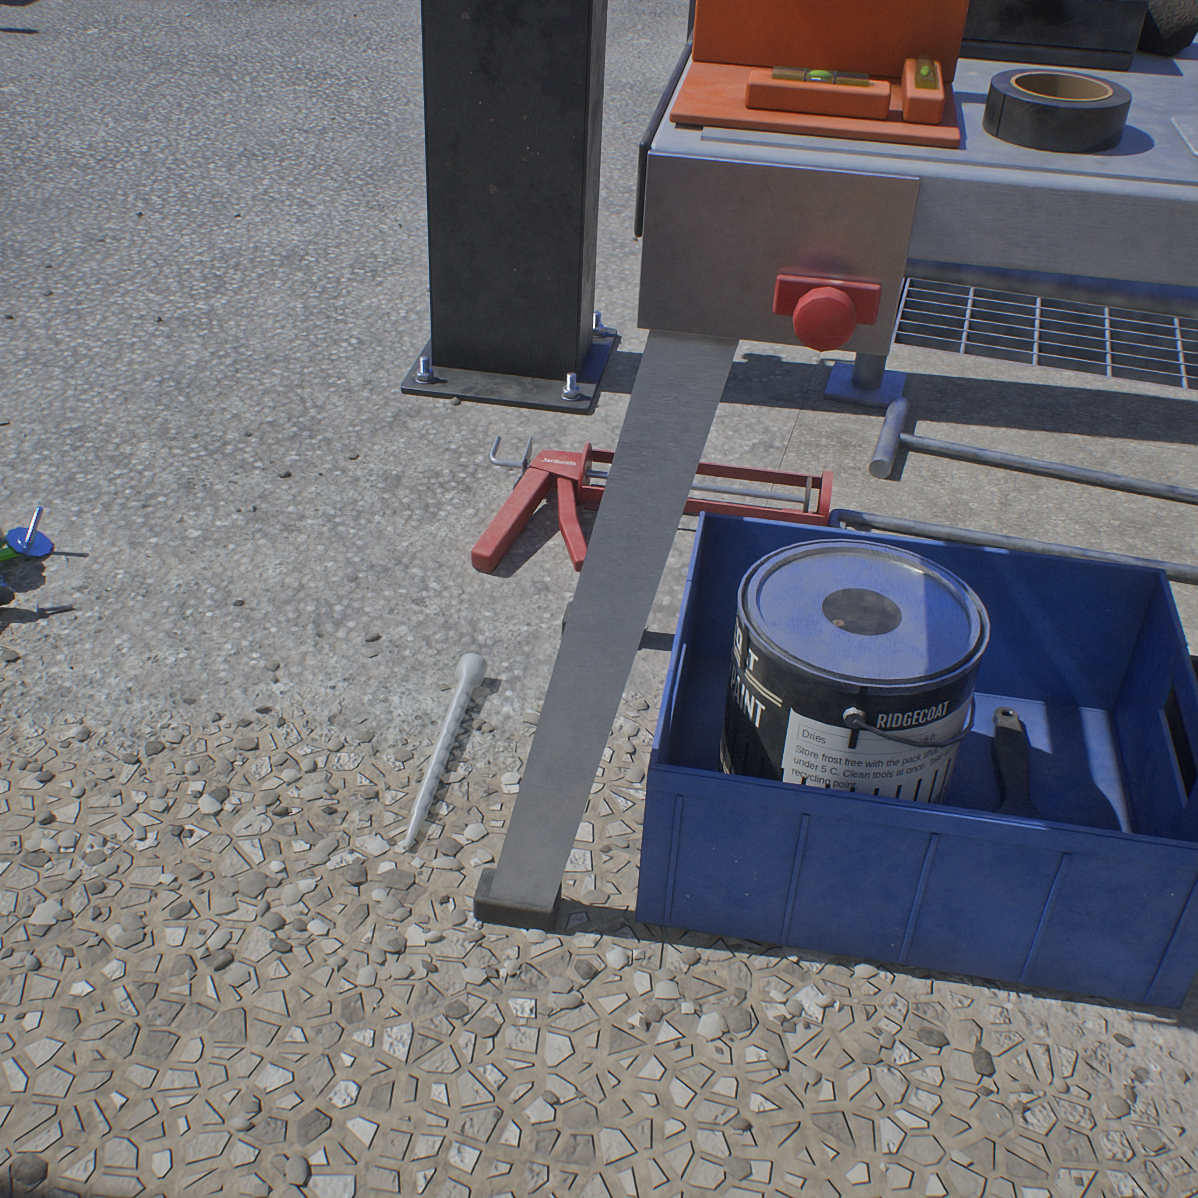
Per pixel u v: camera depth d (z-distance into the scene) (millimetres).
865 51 622
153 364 1468
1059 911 792
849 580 893
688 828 805
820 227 564
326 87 2317
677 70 648
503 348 1446
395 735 1005
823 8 615
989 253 562
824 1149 746
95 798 941
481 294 1415
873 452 1344
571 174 1326
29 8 2668
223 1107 753
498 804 951
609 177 2005
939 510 1288
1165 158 564
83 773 960
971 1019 820
